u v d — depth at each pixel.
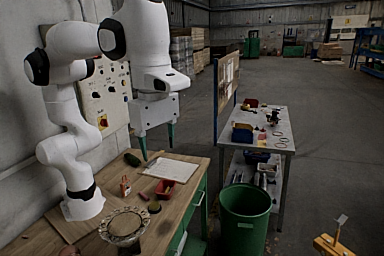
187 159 1.511
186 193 1.186
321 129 4.116
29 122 0.986
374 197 2.414
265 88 7.282
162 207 1.096
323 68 10.641
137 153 1.614
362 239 1.939
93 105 1.127
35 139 1.018
